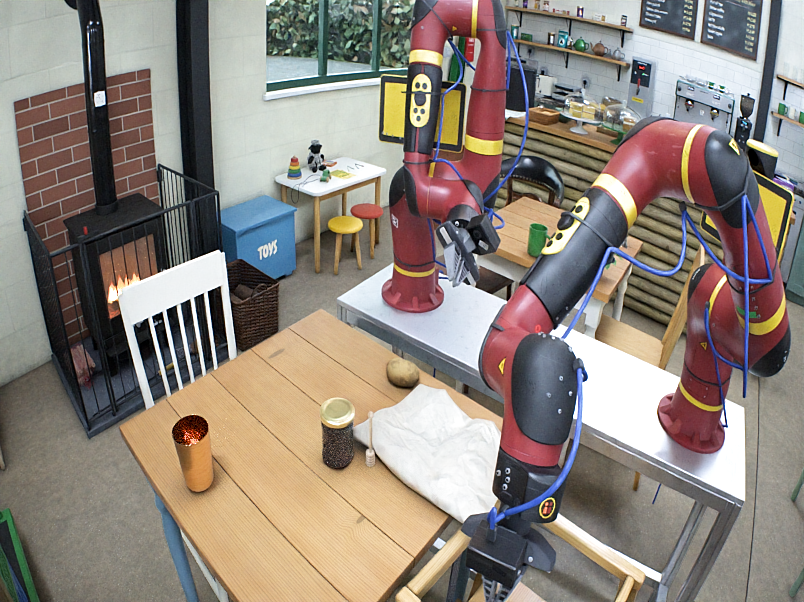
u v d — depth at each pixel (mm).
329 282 3399
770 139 3892
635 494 1966
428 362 1381
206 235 2955
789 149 3768
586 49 4923
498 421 1144
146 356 2518
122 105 2427
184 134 2820
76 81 2167
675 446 1051
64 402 2181
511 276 2018
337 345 1361
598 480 2041
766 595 1460
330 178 3473
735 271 665
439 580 1647
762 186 830
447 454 1019
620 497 1956
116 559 1550
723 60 4019
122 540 1621
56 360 2337
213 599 1502
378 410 1120
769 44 3563
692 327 1010
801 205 3431
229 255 3076
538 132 3468
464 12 1103
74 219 2213
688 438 1056
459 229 1094
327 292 3284
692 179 625
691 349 1034
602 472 2080
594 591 1593
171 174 2635
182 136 2813
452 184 1188
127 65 2388
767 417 2368
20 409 2081
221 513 878
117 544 1602
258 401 1150
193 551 1442
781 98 3690
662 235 3056
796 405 2451
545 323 717
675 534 1772
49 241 2272
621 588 786
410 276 1490
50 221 2250
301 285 3342
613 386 1240
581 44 4891
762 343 728
